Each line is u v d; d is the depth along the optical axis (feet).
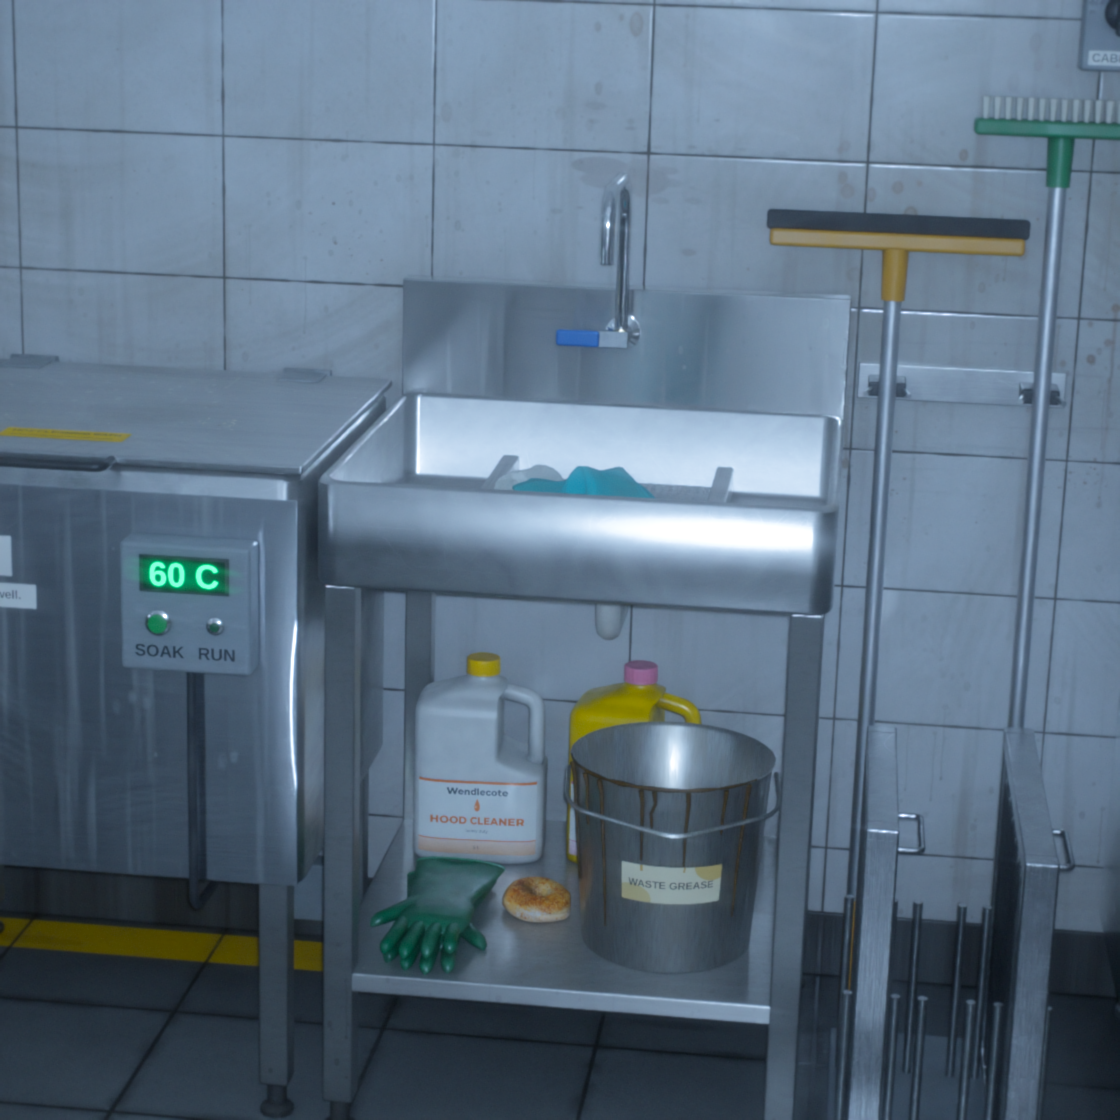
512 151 11.126
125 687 9.892
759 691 11.639
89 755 9.989
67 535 9.757
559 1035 11.228
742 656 11.605
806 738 9.573
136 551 9.572
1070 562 11.297
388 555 9.553
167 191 11.370
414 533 9.517
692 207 11.092
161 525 9.698
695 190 11.070
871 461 11.290
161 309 11.518
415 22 11.031
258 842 9.998
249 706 9.847
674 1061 11.009
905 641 11.489
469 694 11.121
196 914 12.272
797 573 9.370
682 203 11.093
